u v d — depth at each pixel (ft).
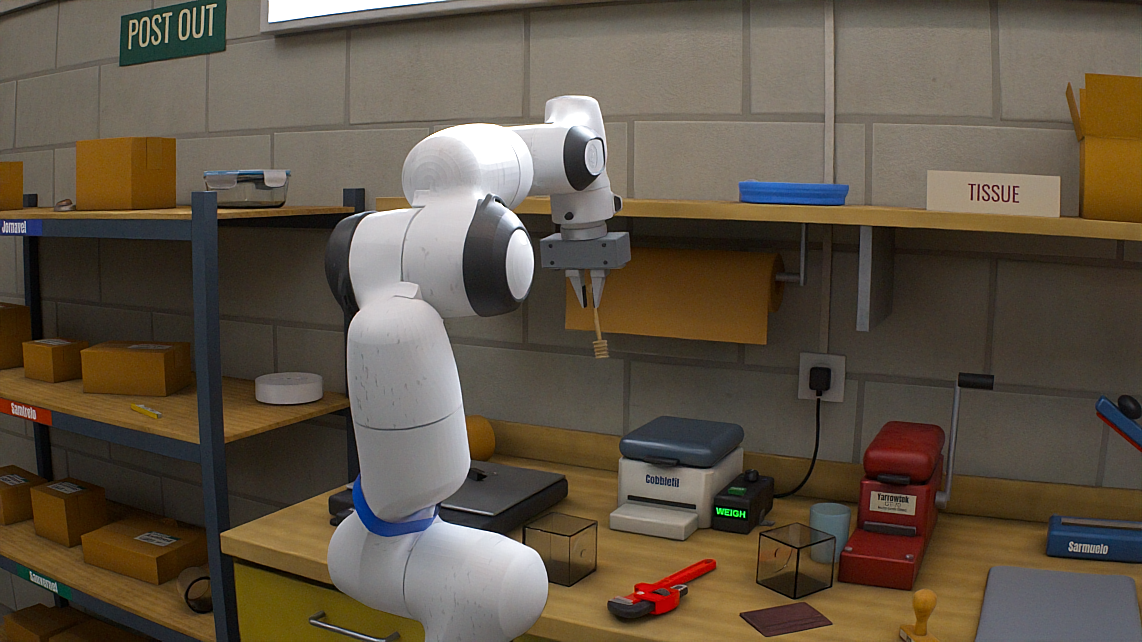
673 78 6.016
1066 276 5.058
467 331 6.877
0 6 9.060
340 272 3.285
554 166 4.322
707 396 6.126
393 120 6.985
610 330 5.911
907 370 5.539
